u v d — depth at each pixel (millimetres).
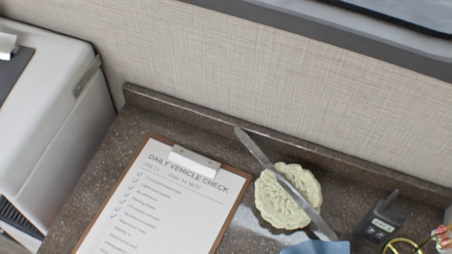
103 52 855
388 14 576
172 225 793
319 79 690
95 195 826
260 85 759
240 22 653
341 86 684
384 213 697
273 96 770
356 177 844
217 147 890
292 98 755
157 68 831
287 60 682
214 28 684
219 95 829
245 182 845
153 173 849
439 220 810
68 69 790
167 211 807
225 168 861
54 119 781
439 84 599
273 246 781
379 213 698
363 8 584
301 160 868
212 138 901
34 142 740
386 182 819
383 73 626
